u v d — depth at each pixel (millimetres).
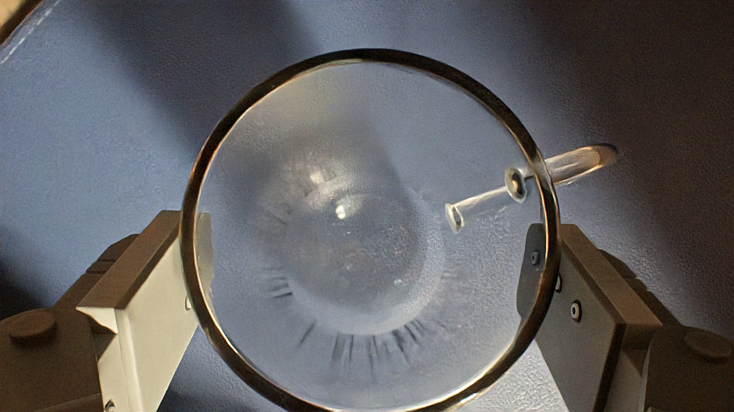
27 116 166
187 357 158
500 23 174
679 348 69
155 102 168
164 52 170
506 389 159
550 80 172
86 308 73
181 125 167
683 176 169
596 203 167
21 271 160
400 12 174
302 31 172
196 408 156
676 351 68
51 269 160
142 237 93
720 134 171
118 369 75
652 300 89
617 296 82
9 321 68
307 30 172
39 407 55
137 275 81
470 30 174
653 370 64
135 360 77
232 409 156
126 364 77
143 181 164
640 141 170
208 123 167
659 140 170
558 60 173
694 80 173
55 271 160
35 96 167
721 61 174
